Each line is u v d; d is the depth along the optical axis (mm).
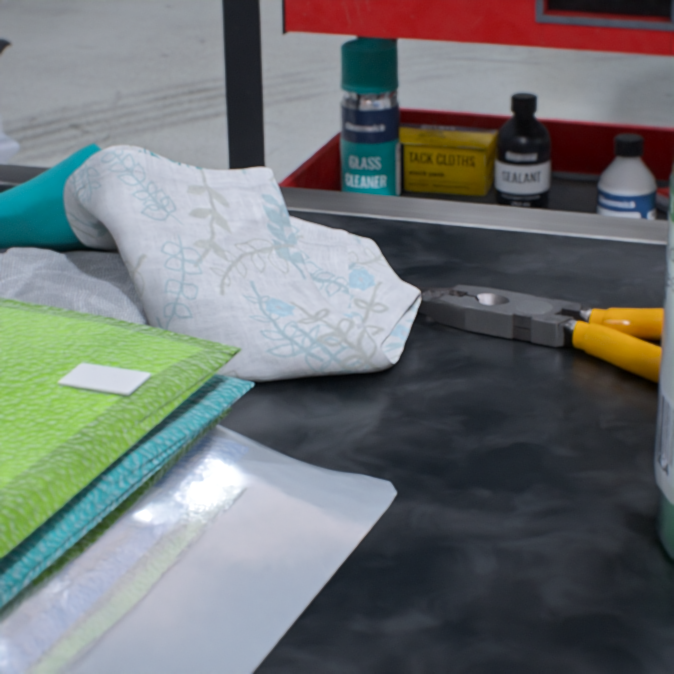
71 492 471
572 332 673
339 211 827
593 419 623
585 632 499
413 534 551
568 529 552
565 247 778
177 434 520
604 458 595
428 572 530
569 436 611
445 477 585
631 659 486
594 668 482
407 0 1760
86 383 514
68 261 715
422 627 503
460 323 696
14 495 458
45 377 521
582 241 785
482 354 675
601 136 2205
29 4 5020
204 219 678
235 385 555
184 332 649
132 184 668
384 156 1978
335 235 704
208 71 4298
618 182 1892
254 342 647
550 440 608
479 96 4052
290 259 686
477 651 491
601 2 1722
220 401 544
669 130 2175
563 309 688
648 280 741
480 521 558
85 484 476
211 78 4238
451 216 818
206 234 674
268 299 666
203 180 693
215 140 3778
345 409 634
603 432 613
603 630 499
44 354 536
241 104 1844
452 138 2169
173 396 519
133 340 552
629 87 4104
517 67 4280
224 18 1814
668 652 488
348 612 511
